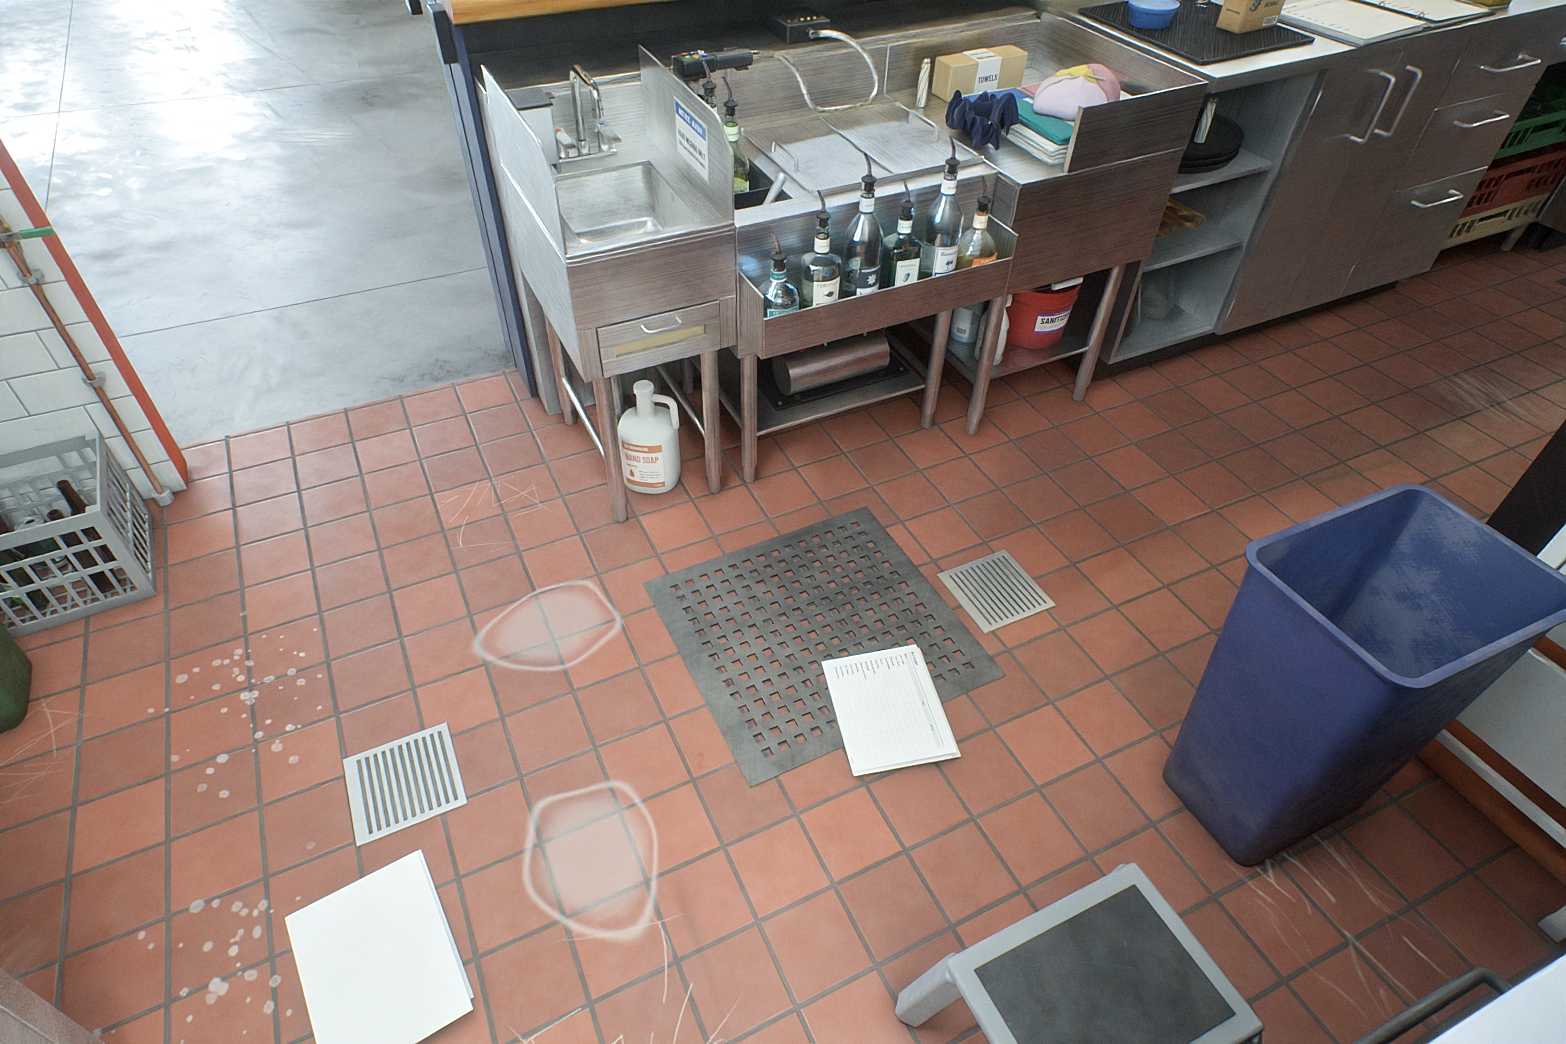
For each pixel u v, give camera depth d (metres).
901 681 2.001
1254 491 2.491
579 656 2.062
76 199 3.611
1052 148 2.137
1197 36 2.337
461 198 3.696
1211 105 2.442
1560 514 1.729
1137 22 2.379
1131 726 1.950
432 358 2.893
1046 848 1.753
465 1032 1.516
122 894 1.677
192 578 2.218
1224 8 2.356
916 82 2.510
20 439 2.196
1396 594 1.658
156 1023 1.528
